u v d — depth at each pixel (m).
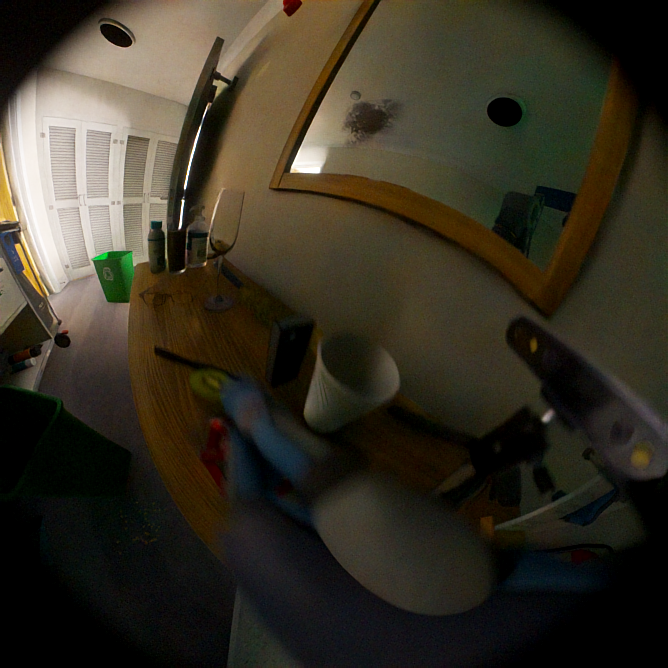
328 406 0.130
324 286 0.327
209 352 0.199
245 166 0.348
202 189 0.592
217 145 0.415
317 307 0.353
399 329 0.270
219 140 0.396
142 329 0.156
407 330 0.262
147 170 0.672
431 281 0.218
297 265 0.349
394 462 0.161
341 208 0.254
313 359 0.244
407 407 0.252
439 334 0.232
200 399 0.114
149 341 0.151
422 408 0.260
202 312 0.253
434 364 0.249
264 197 0.343
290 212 0.315
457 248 0.179
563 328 0.095
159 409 0.103
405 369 0.283
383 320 0.281
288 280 0.377
